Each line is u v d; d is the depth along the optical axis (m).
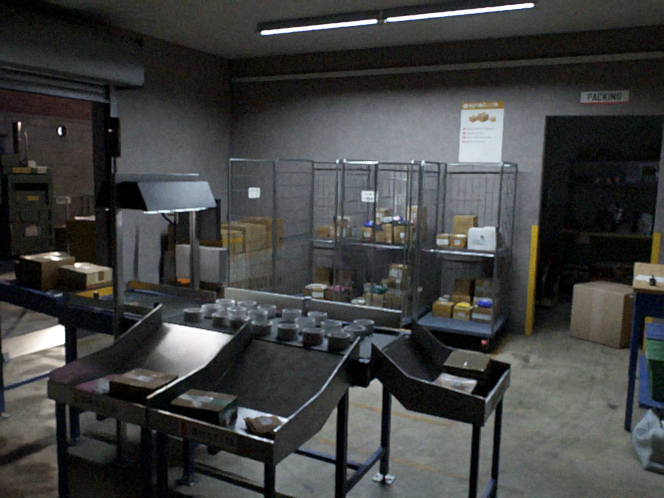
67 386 2.364
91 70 4.934
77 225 6.235
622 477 3.127
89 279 3.497
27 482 2.937
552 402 4.142
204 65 6.770
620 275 7.905
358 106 6.472
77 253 6.303
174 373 2.640
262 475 3.059
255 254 6.468
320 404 2.194
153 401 2.196
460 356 2.661
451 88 5.979
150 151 6.136
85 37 4.856
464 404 2.281
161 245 6.389
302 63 6.738
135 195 2.942
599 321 5.607
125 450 3.140
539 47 5.555
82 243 6.246
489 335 5.183
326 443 3.434
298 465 3.172
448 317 5.681
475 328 5.340
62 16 5.099
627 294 5.437
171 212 6.485
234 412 2.247
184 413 2.166
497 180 5.861
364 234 5.930
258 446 1.944
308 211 6.901
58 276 3.596
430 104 6.096
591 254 8.337
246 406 2.381
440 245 5.639
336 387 2.305
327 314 3.090
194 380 2.396
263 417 2.199
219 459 3.216
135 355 2.805
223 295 3.393
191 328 2.900
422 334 2.853
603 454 3.382
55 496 2.819
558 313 6.840
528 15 4.894
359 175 6.474
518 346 5.480
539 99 5.603
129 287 3.733
